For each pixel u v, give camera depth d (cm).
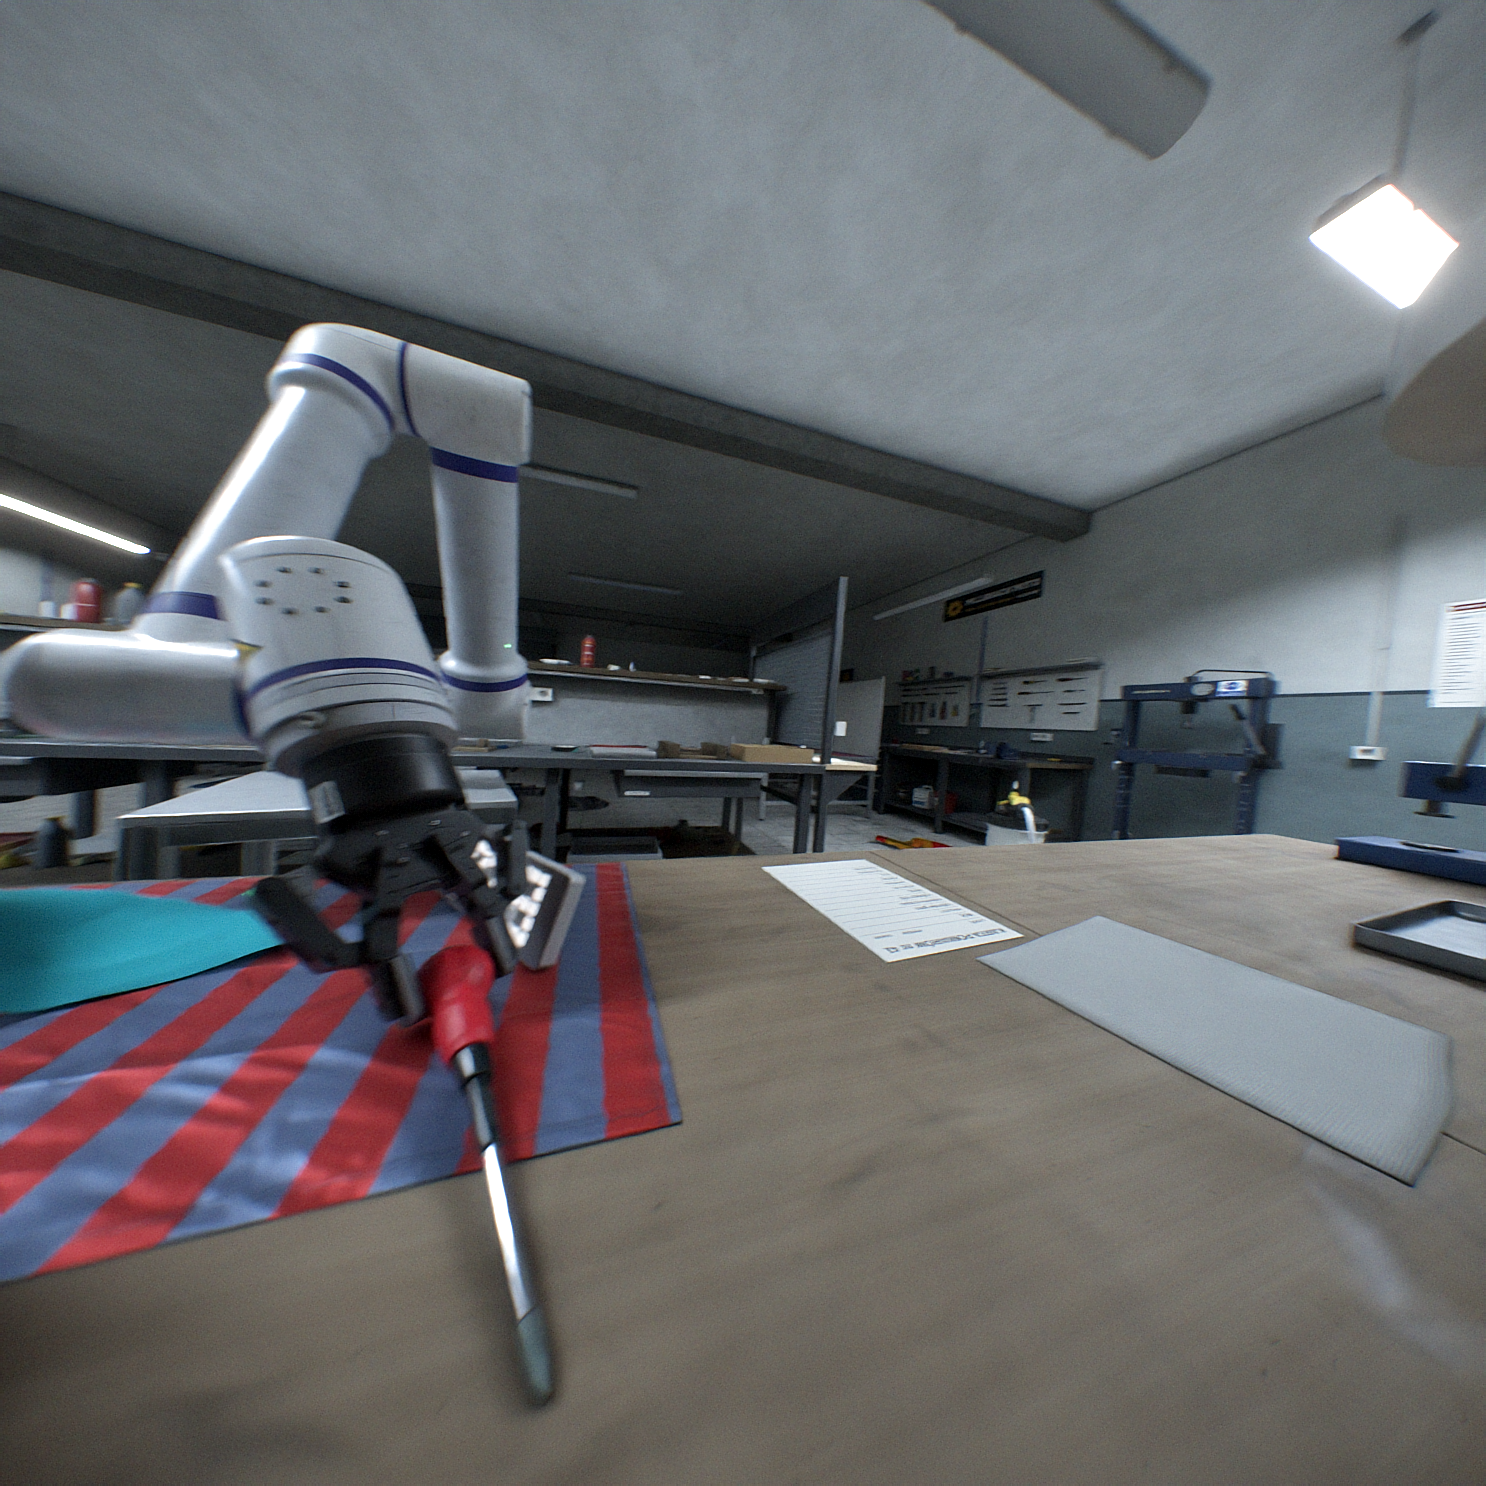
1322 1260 14.6
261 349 248.1
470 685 84.1
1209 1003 28.9
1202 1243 14.9
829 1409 10.8
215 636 34.7
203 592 35.4
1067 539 386.1
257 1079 19.1
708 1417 10.6
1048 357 223.6
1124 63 87.6
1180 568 311.3
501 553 73.2
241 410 302.5
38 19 129.5
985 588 467.1
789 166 153.3
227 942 27.8
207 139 155.3
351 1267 13.0
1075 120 137.9
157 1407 10.2
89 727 31.0
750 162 152.9
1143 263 177.5
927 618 546.7
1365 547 236.5
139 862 59.0
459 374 57.7
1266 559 271.4
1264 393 238.1
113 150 160.0
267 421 45.9
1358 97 129.6
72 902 27.1
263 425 45.7
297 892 20.8
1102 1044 24.5
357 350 53.3
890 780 501.0
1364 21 116.2
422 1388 10.8
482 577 73.7
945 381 242.5
